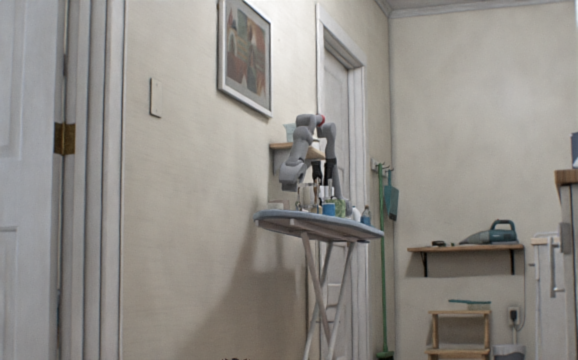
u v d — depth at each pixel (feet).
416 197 20.100
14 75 8.415
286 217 9.703
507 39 19.837
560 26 19.477
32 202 8.115
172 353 9.252
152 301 8.888
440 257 19.761
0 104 8.441
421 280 19.838
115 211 8.146
